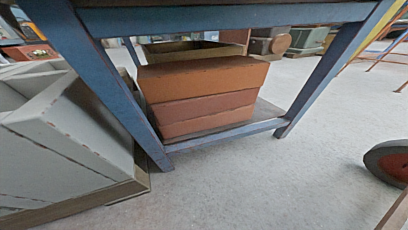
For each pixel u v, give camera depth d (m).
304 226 0.248
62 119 0.127
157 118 0.253
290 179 0.323
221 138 0.316
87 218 0.276
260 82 0.273
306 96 0.298
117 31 0.113
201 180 0.332
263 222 0.256
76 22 0.101
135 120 0.189
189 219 0.266
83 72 0.126
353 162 0.353
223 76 0.236
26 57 1.878
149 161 0.387
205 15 0.124
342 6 0.160
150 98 0.229
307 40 1.208
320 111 0.556
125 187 0.256
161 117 0.254
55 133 0.120
